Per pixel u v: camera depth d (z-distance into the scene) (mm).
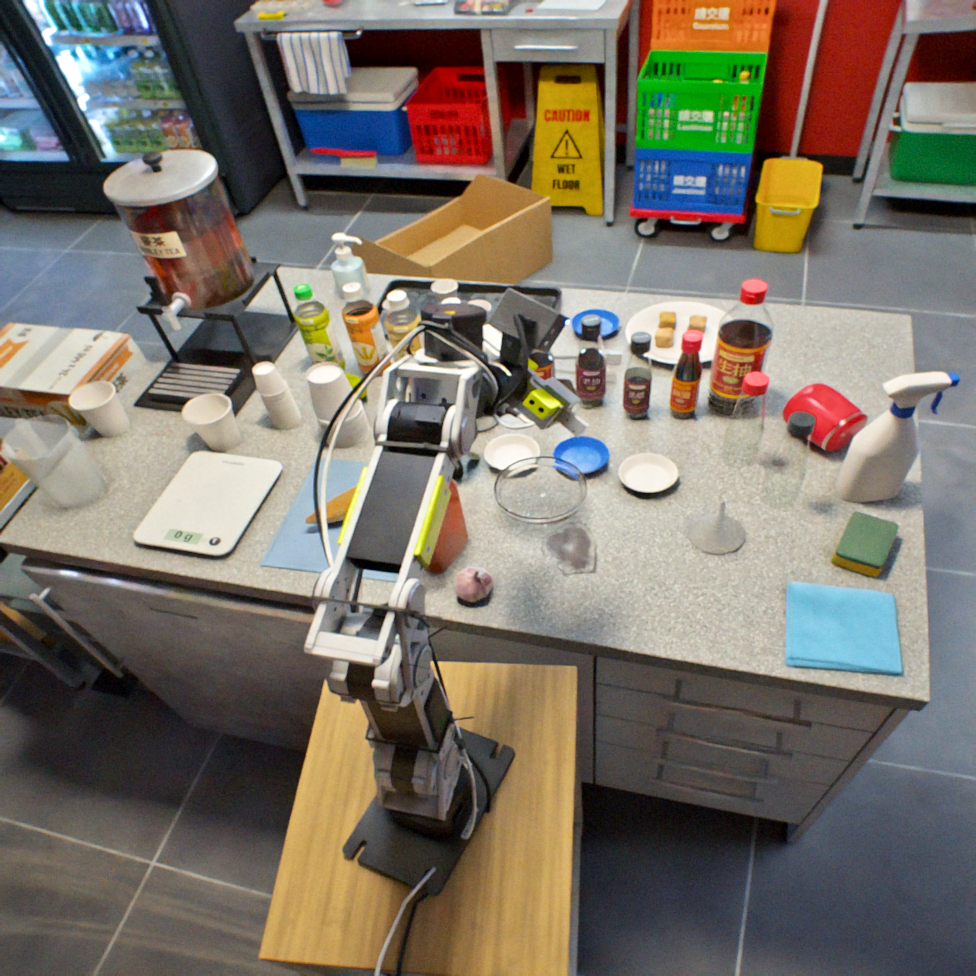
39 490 1428
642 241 3312
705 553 1219
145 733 2036
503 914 922
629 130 3537
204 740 2011
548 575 1216
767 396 1431
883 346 1493
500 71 3397
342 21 2903
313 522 1289
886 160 3226
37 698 2126
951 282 2974
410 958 898
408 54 3556
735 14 3009
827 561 1192
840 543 1173
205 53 3152
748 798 1449
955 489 2333
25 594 1691
